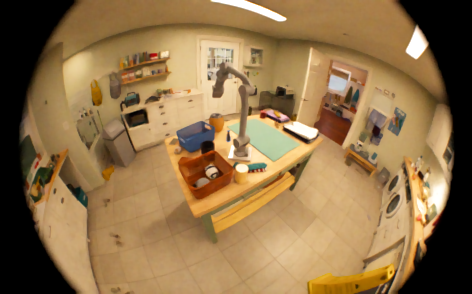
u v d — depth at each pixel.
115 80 1.628
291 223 1.368
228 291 0.734
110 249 0.751
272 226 1.350
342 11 0.577
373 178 1.866
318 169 2.142
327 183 1.868
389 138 1.581
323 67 2.258
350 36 1.111
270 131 1.292
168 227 1.237
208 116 3.462
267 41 3.084
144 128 2.100
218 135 1.189
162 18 1.292
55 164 0.510
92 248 0.605
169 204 1.491
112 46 1.238
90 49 0.909
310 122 3.139
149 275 0.708
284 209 1.536
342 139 3.133
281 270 0.909
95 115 1.669
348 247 0.946
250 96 3.900
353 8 0.405
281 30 2.193
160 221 1.277
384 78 1.299
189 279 0.794
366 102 1.905
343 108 4.644
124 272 0.606
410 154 1.078
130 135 1.977
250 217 1.450
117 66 1.547
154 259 0.882
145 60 1.751
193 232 1.242
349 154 2.376
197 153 0.973
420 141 0.777
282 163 0.930
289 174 1.752
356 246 0.912
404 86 0.898
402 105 1.096
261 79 3.769
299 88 3.345
